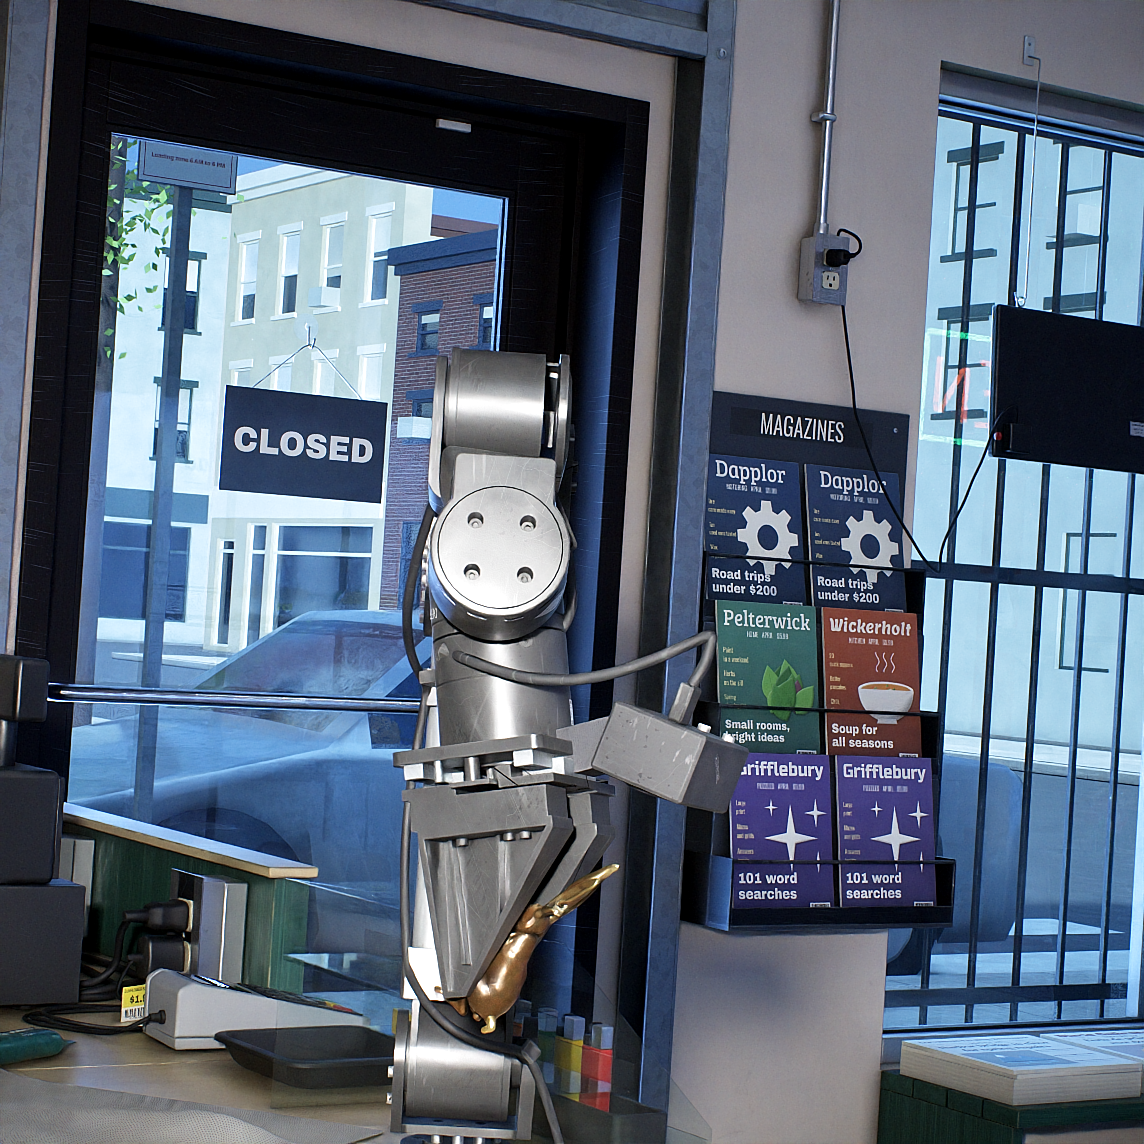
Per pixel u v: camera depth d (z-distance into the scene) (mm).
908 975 10187
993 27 4515
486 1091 1378
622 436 4104
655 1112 1810
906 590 4394
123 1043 2128
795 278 4291
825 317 4327
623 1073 4126
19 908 2235
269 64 3810
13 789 2241
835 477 4328
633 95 4110
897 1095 4376
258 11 3754
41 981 2247
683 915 4103
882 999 4421
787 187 4279
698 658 4193
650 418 4139
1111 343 4639
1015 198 4870
